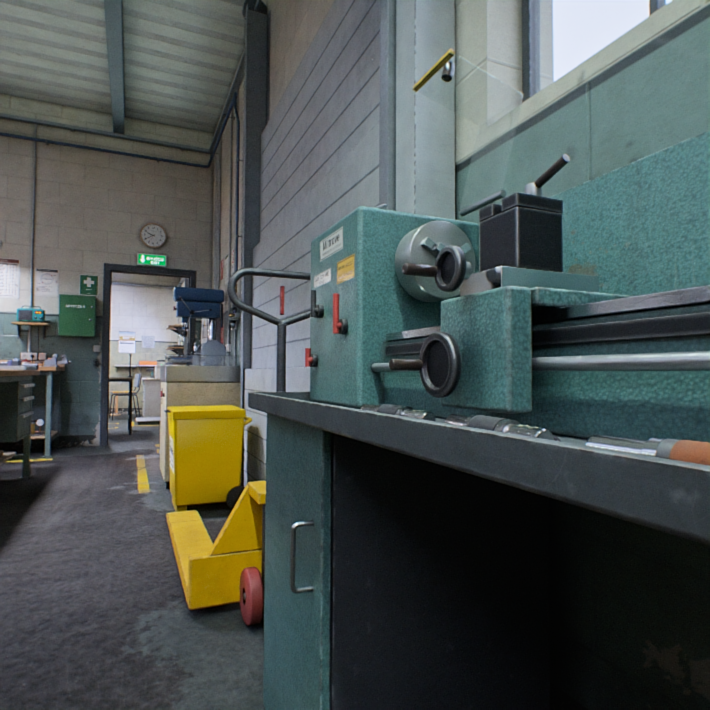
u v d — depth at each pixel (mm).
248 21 3873
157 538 2620
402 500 972
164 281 10738
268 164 3632
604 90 1097
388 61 1656
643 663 988
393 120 1656
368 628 936
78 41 4738
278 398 1010
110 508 3192
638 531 1004
